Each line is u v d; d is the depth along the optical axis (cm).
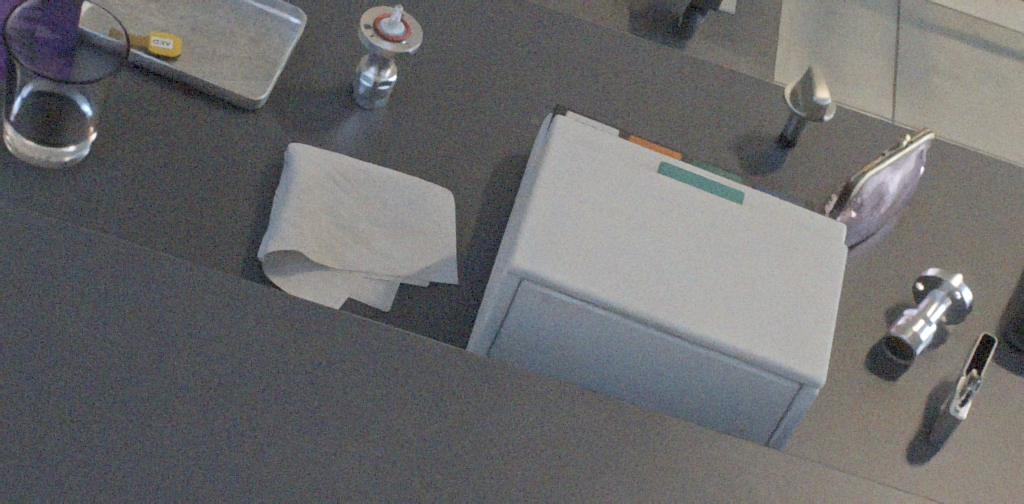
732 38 329.3
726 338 139.6
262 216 154.5
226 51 163.8
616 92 173.5
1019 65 345.2
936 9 348.5
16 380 118.5
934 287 164.8
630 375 142.9
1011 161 329.5
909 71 336.3
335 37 168.4
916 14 346.1
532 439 126.0
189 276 126.5
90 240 126.2
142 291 124.8
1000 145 331.0
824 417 157.4
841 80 330.3
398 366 126.6
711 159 171.6
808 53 332.2
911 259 170.8
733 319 140.8
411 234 156.5
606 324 140.2
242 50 164.3
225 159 157.0
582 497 124.3
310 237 152.0
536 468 124.7
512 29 174.9
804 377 139.6
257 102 160.1
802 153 175.1
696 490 127.0
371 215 156.4
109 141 154.9
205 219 152.8
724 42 328.2
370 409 124.0
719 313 140.8
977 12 351.1
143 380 120.9
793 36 333.8
